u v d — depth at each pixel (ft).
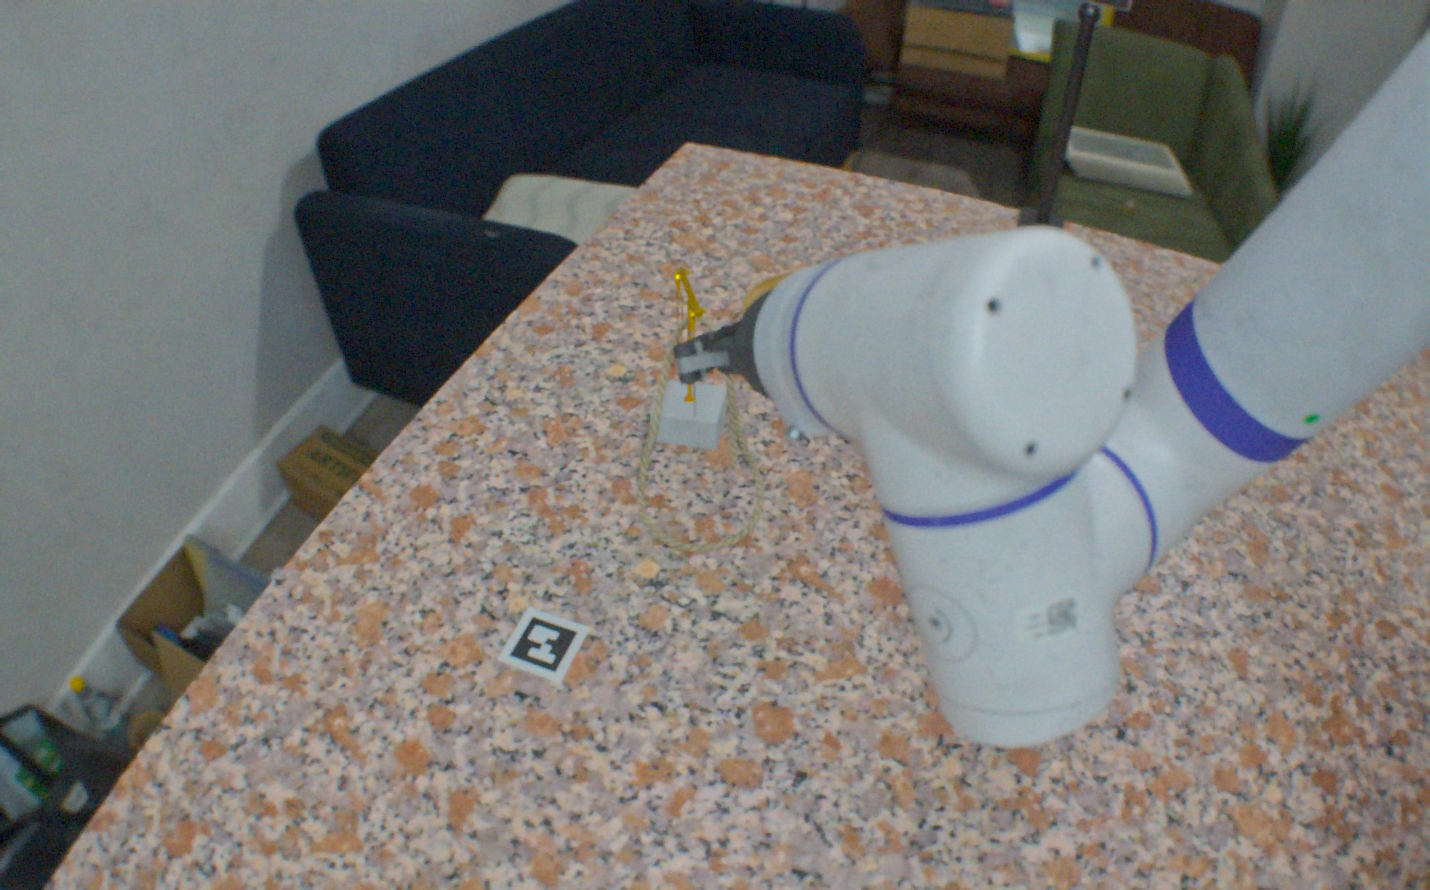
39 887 3.343
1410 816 1.565
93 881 1.384
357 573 2.084
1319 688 1.862
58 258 3.735
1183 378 1.274
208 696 1.777
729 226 3.396
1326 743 1.743
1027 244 0.986
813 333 1.299
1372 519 2.302
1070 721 1.256
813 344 1.299
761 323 1.509
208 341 5.122
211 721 1.729
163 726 1.700
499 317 5.139
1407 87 0.811
